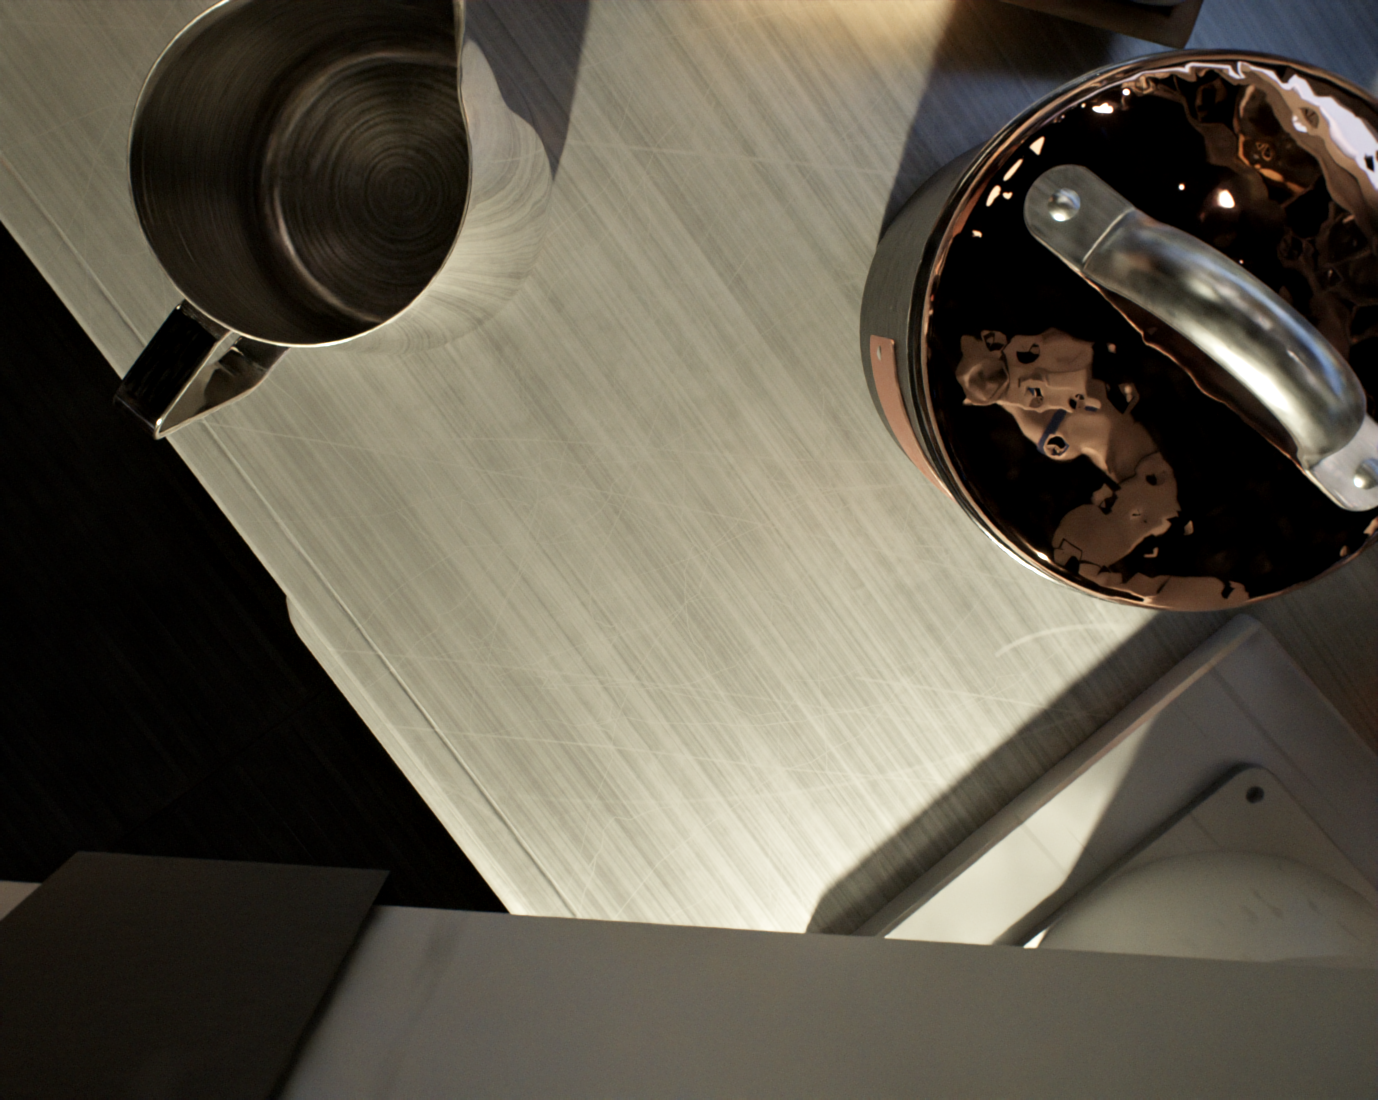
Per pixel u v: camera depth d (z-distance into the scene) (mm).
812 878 461
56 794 1298
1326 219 282
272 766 1282
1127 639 443
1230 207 282
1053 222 286
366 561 452
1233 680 427
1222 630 437
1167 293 265
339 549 452
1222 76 284
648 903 465
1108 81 287
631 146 428
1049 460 294
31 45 432
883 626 446
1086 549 299
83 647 1274
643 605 449
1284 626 440
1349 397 264
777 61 422
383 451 446
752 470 441
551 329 437
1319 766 429
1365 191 283
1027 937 441
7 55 433
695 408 439
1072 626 443
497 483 446
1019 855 439
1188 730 430
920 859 458
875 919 456
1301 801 431
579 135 428
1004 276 290
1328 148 282
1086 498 295
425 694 458
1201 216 282
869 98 422
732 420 439
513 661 454
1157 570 299
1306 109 283
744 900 463
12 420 1246
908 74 420
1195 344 265
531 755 459
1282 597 438
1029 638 445
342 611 456
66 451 1248
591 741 457
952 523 440
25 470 1252
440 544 450
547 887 466
